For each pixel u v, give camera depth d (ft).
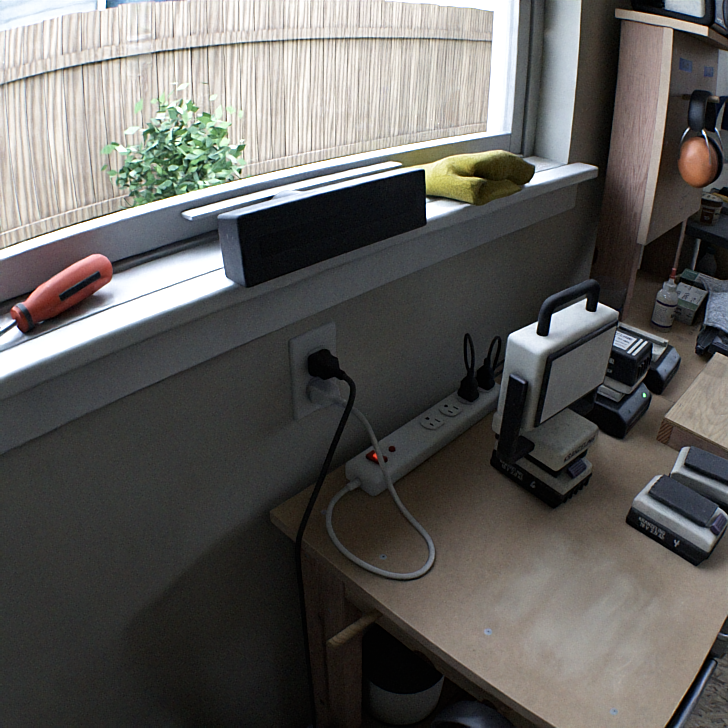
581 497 2.430
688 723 3.613
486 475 2.562
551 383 2.084
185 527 2.150
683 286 4.108
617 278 3.708
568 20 2.910
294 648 3.083
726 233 4.641
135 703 2.275
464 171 2.468
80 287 1.564
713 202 4.641
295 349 2.216
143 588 2.093
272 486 2.437
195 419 2.006
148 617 2.164
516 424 2.153
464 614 1.940
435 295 2.788
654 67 2.979
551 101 3.208
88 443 1.714
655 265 4.559
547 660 1.760
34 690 1.806
